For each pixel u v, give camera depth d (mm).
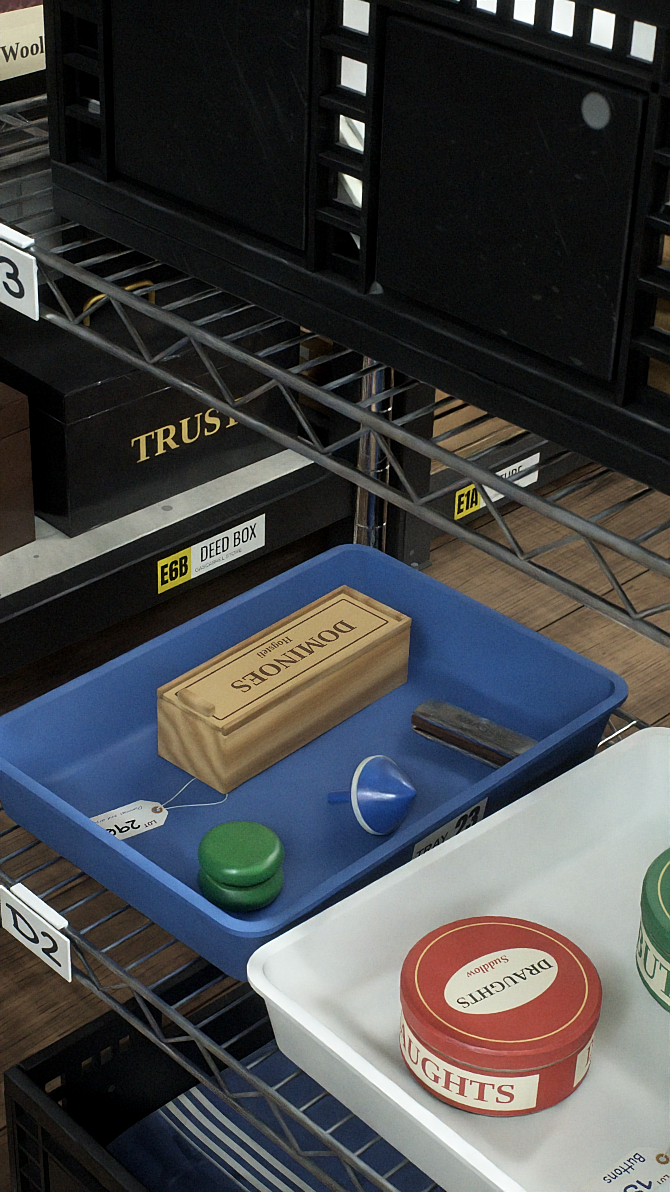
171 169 984
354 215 916
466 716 1445
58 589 2358
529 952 1196
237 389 2544
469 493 2828
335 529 2706
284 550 2831
